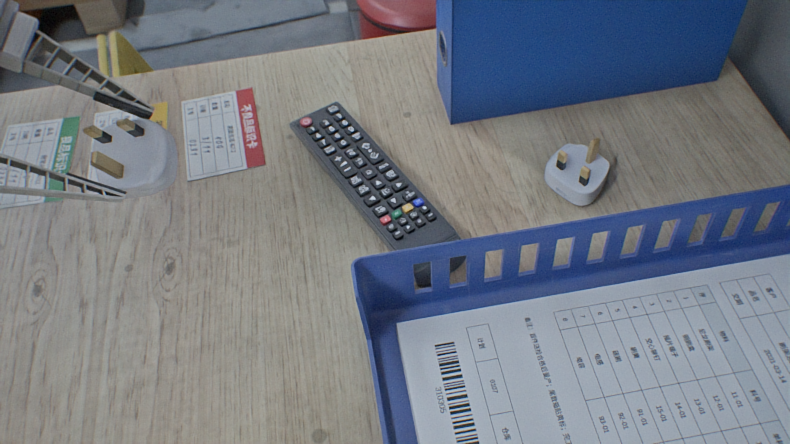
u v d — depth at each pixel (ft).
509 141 1.952
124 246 1.795
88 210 1.877
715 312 1.537
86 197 1.273
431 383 1.469
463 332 1.539
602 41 1.867
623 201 1.800
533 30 1.799
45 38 1.262
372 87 2.122
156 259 1.764
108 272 1.747
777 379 1.435
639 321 1.533
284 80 2.163
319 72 2.178
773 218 1.613
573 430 1.391
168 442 1.468
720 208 1.545
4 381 1.575
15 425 1.509
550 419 1.408
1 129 2.093
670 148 1.905
